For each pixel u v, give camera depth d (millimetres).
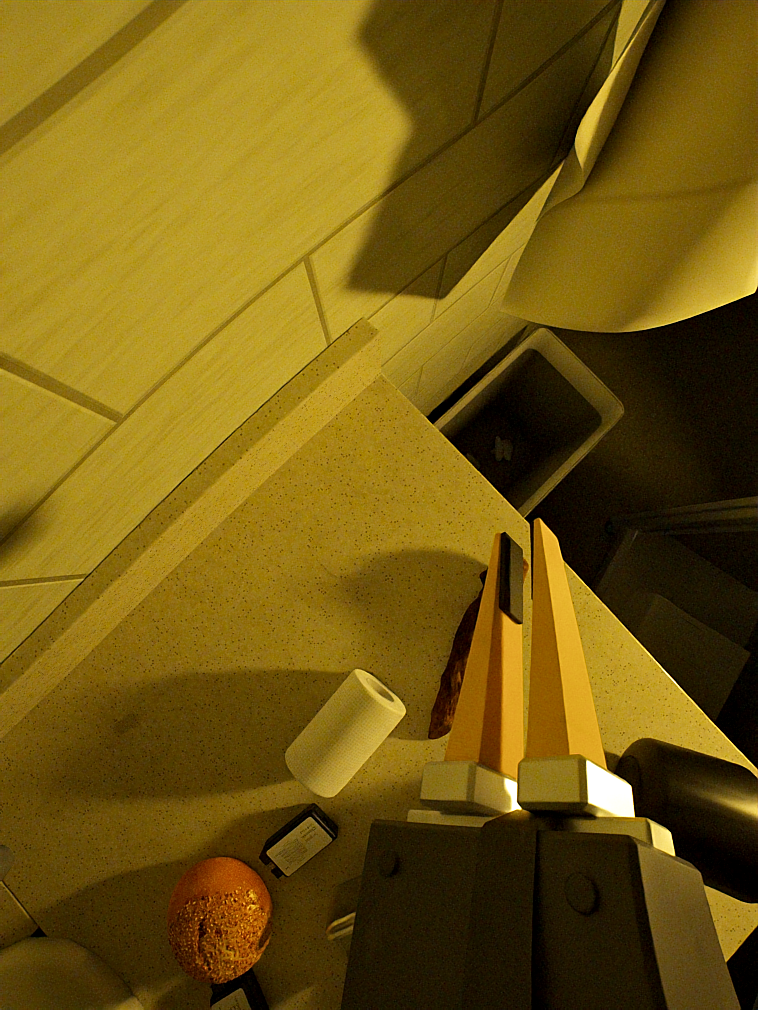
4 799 316
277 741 322
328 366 274
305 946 309
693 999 73
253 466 294
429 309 358
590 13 189
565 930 77
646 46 156
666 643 908
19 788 317
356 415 343
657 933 73
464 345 563
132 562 263
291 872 300
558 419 988
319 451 340
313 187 154
